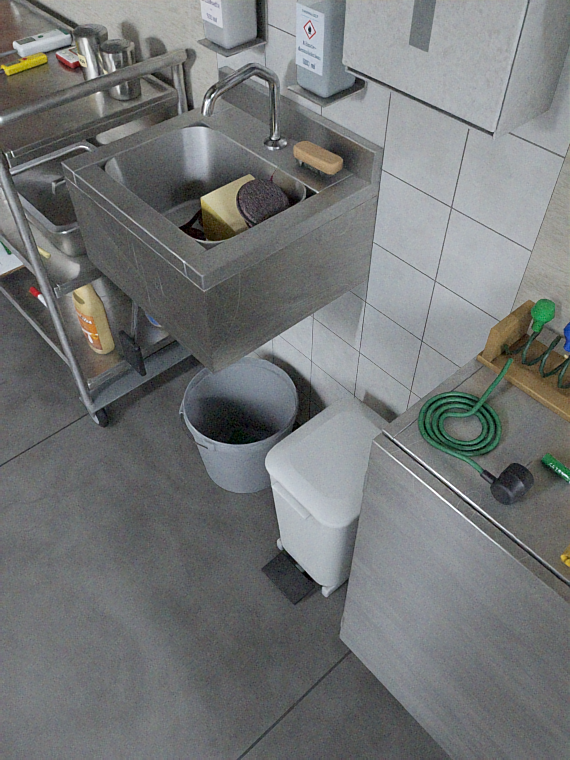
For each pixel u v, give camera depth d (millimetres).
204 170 1289
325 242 1109
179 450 1812
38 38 1510
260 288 1060
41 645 1464
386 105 1017
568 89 788
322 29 918
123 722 1360
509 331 902
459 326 1149
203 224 1192
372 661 1321
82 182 1122
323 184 1103
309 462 1307
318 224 1066
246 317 1079
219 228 1145
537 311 854
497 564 779
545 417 875
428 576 934
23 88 1405
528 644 819
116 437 1842
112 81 1227
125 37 1508
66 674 1423
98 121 1297
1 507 1695
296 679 1414
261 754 1320
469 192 981
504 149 898
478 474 817
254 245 994
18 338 2102
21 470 1770
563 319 969
